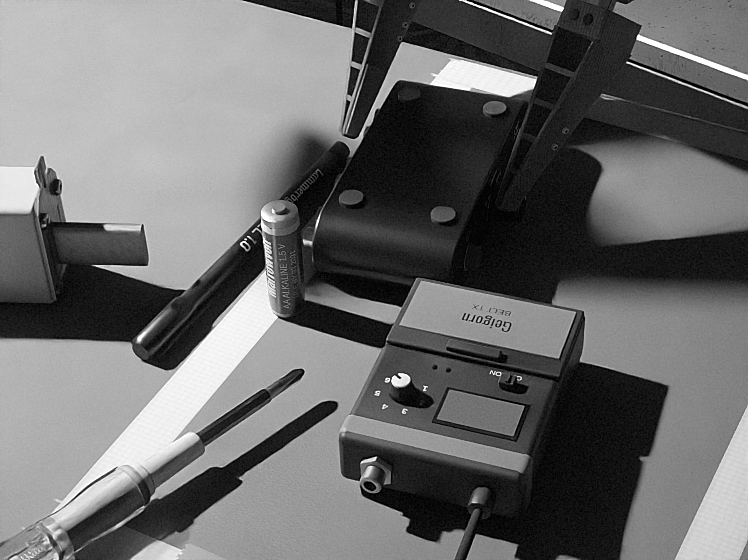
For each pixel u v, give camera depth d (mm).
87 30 778
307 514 533
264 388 580
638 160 681
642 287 617
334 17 2192
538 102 610
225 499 539
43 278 610
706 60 776
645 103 817
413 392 535
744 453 547
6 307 620
